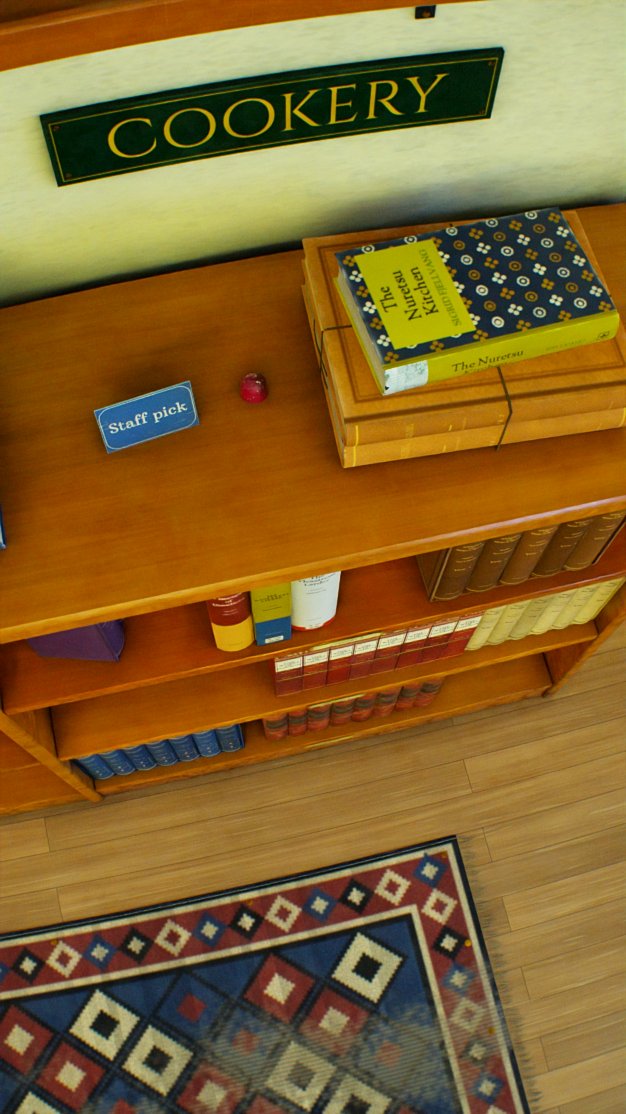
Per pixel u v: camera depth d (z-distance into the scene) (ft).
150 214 3.081
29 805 5.345
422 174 3.201
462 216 3.453
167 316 3.187
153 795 5.639
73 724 4.554
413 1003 5.191
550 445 3.027
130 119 2.656
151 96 2.610
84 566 2.841
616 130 3.174
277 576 2.856
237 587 2.855
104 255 3.205
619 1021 5.162
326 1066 5.047
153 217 3.098
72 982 5.191
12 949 5.249
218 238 3.271
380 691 5.054
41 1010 5.121
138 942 5.292
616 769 5.741
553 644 4.754
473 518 2.924
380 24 2.571
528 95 2.946
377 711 5.427
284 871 5.486
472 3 2.558
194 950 5.284
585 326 2.769
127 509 2.914
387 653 4.368
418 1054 5.079
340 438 2.970
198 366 3.112
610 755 5.775
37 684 3.671
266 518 2.911
